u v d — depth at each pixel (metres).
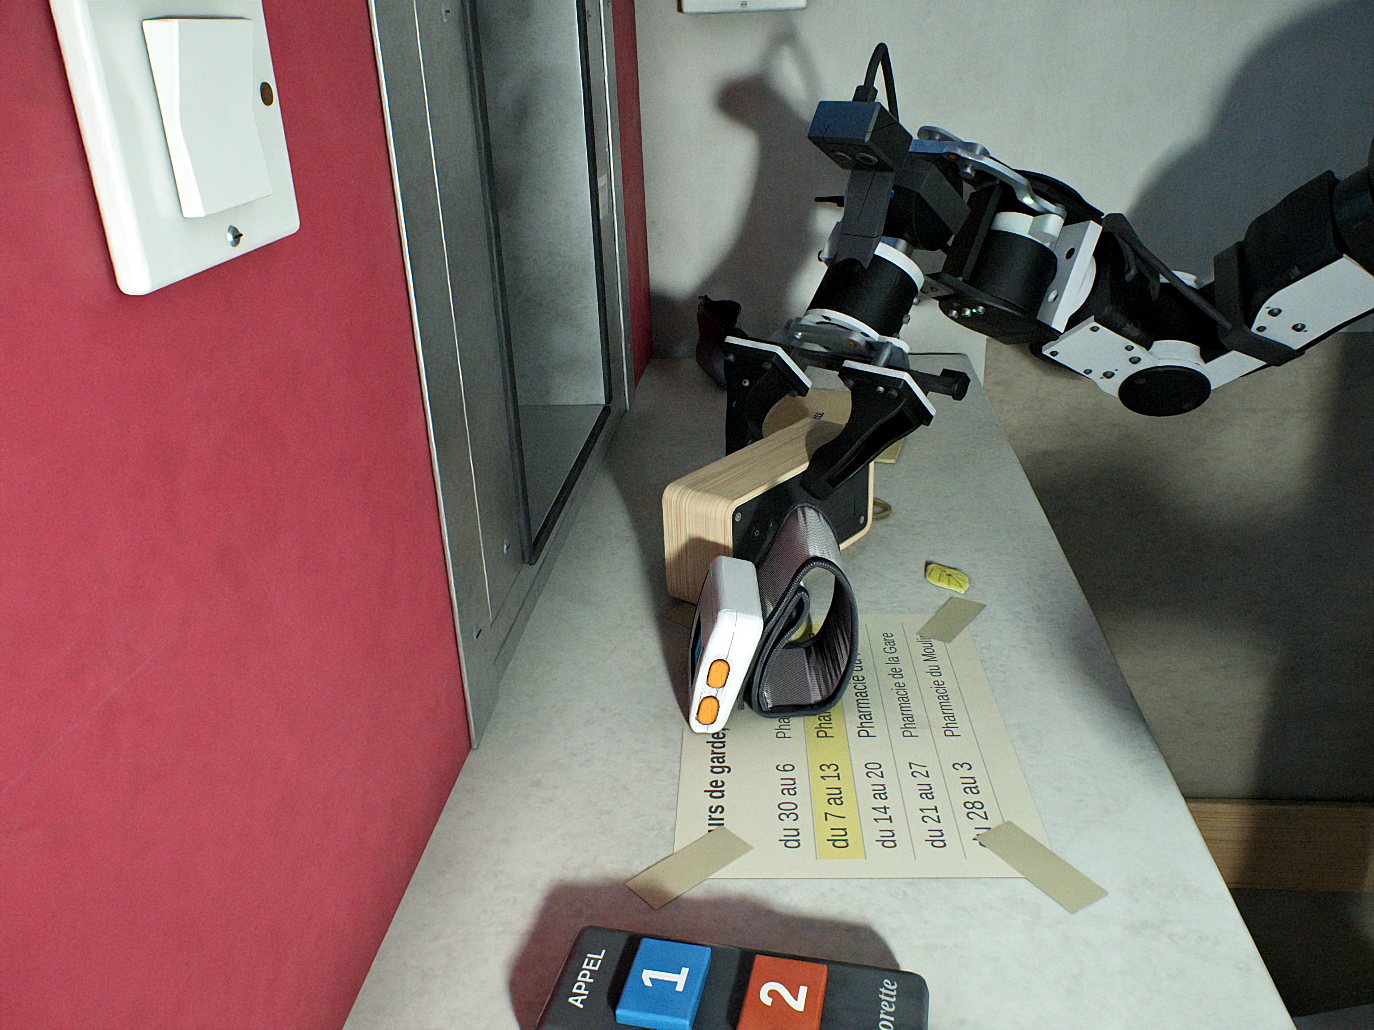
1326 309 0.673
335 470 0.369
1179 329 0.744
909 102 1.029
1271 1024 0.363
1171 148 1.024
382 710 0.410
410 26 0.430
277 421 0.328
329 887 0.365
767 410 0.705
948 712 0.532
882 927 0.408
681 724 0.532
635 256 1.025
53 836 0.230
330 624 0.365
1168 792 0.472
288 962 0.336
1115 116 1.017
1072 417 1.132
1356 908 1.339
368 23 0.396
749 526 0.615
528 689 0.566
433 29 0.466
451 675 0.491
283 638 0.332
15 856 0.219
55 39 0.231
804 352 0.688
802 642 0.591
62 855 0.233
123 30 0.240
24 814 0.222
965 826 0.456
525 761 0.510
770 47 1.021
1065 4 0.985
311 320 0.351
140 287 0.250
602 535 0.735
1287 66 0.988
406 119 0.426
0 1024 0.215
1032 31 0.996
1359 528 1.150
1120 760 0.493
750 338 0.708
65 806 0.234
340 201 0.373
